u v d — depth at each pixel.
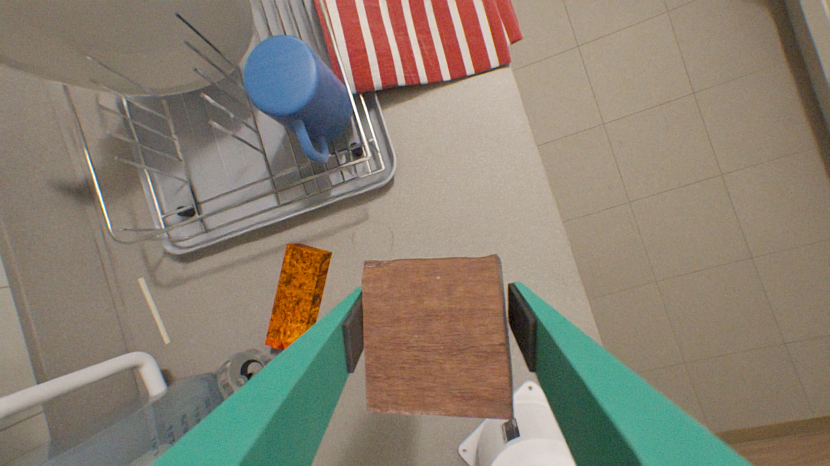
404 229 0.424
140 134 0.466
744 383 1.186
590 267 1.250
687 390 1.211
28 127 0.456
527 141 0.401
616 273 1.238
